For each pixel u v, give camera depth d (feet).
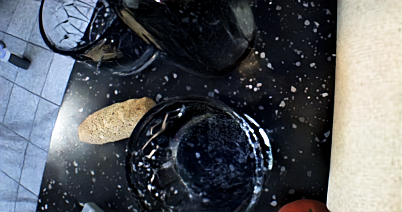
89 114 0.851
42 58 3.745
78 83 0.885
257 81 0.847
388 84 0.516
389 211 0.441
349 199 0.501
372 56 0.554
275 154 0.784
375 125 0.508
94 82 0.882
